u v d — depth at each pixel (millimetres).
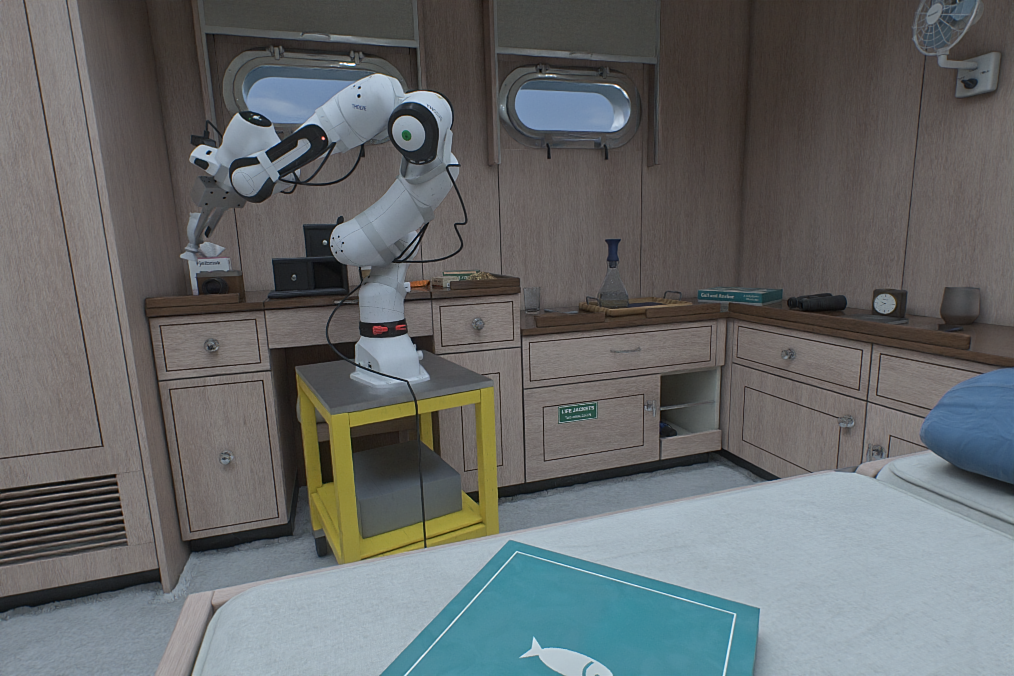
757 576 471
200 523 1563
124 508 1379
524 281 2210
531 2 1966
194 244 1429
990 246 1544
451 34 1972
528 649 364
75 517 1352
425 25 1942
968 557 488
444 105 1151
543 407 1826
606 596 415
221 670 389
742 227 2463
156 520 1406
